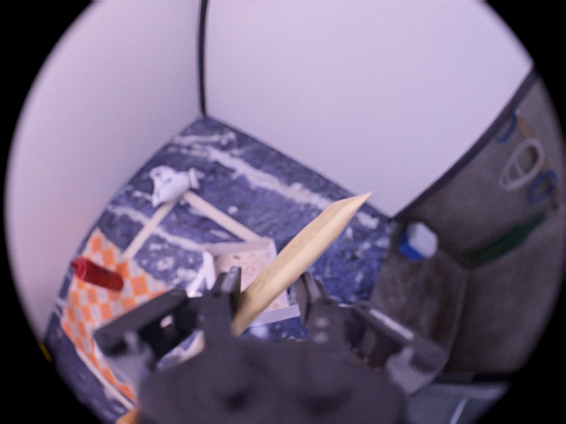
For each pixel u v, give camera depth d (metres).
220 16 0.345
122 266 0.396
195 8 0.302
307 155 0.634
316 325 0.068
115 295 0.354
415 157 0.439
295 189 0.615
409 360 0.053
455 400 0.322
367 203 0.649
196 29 0.376
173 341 0.069
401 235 1.706
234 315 0.105
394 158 0.479
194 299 0.089
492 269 1.284
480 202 1.122
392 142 0.448
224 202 0.550
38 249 0.181
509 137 0.635
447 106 0.296
